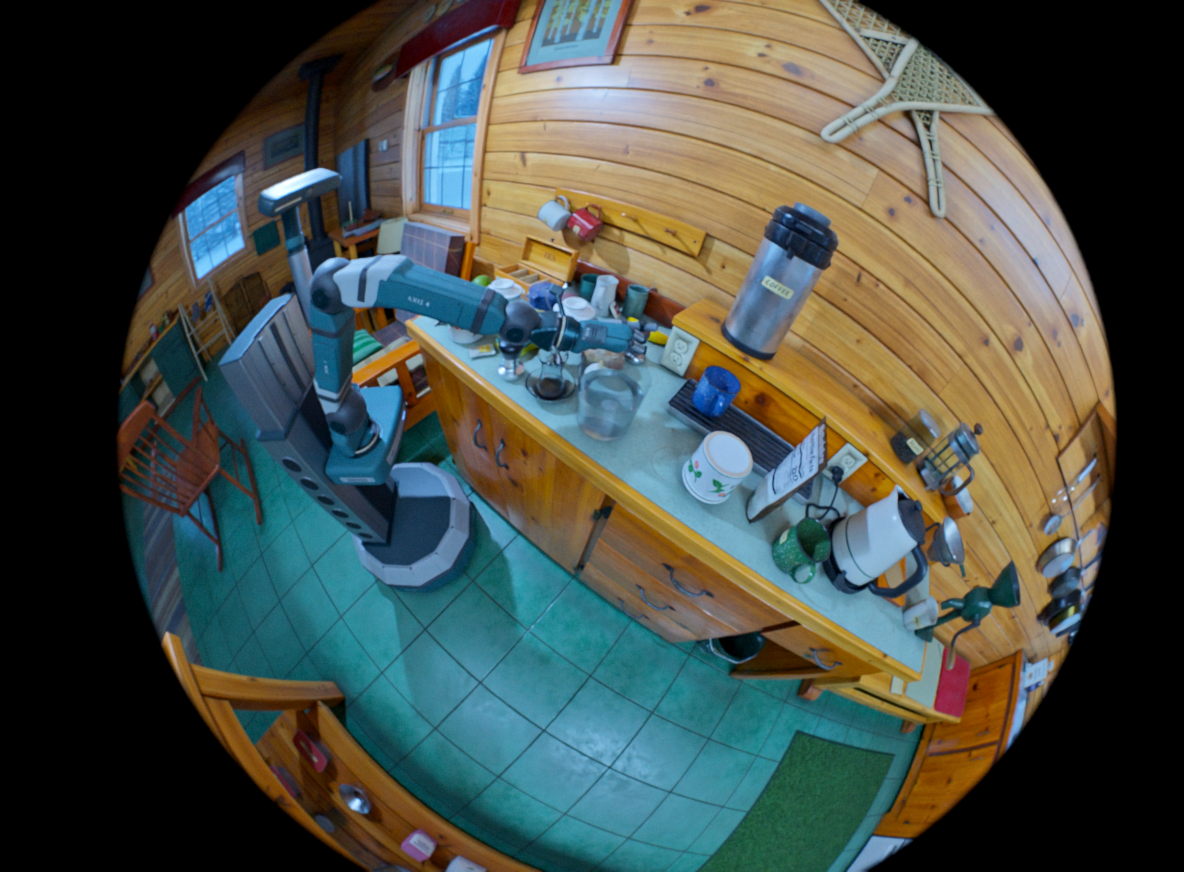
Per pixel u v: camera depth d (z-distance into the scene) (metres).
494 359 0.660
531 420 0.574
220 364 0.210
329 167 1.398
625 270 0.882
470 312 0.416
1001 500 0.418
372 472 0.595
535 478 0.755
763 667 0.909
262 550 0.776
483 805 0.484
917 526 0.352
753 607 0.542
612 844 0.435
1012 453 0.354
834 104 0.255
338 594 0.867
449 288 0.385
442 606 1.015
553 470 0.666
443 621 0.978
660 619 0.909
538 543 1.148
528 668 0.952
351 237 1.151
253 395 0.298
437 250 1.001
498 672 0.911
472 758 0.634
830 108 0.270
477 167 0.845
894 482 0.535
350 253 1.191
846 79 0.179
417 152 1.013
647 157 0.601
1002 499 0.414
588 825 0.505
